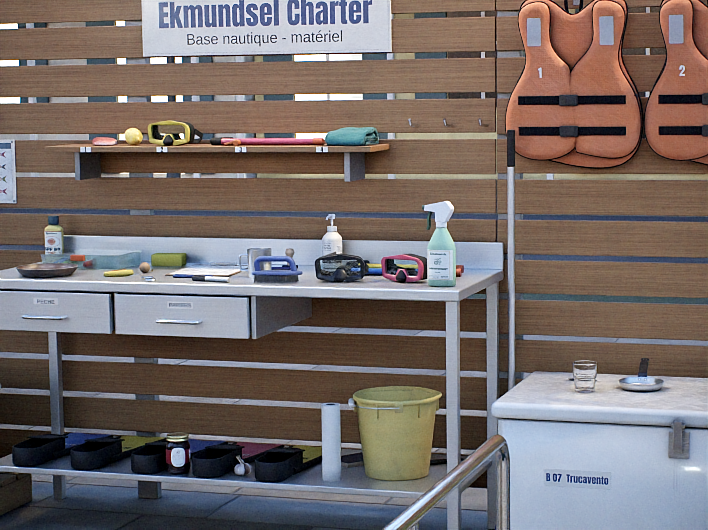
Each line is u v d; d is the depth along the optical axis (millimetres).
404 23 5854
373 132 5830
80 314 5666
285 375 6132
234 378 6195
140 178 6223
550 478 5188
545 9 5574
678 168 5622
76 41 6241
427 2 5821
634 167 5666
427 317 5944
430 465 5773
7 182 6385
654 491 5094
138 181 6226
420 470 5579
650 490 5098
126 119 6214
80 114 6269
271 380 6151
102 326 5646
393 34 5870
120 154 6237
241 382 6188
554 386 5455
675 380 5532
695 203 5617
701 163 5558
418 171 5896
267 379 6155
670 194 5639
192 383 6249
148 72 6167
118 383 6342
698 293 5647
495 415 5208
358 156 5879
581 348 5788
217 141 5961
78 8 6224
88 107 6256
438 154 5868
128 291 5601
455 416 5325
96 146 6034
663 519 5095
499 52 5779
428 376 5967
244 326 5489
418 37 5844
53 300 5691
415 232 5924
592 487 5151
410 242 5897
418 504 2425
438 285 5349
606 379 5567
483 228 5847
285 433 6157
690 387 5405
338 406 5548
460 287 5334
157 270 5930
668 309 5683
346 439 6087
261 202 6088
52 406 6349
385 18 5861
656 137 5539
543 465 5191
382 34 5871
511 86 5763
